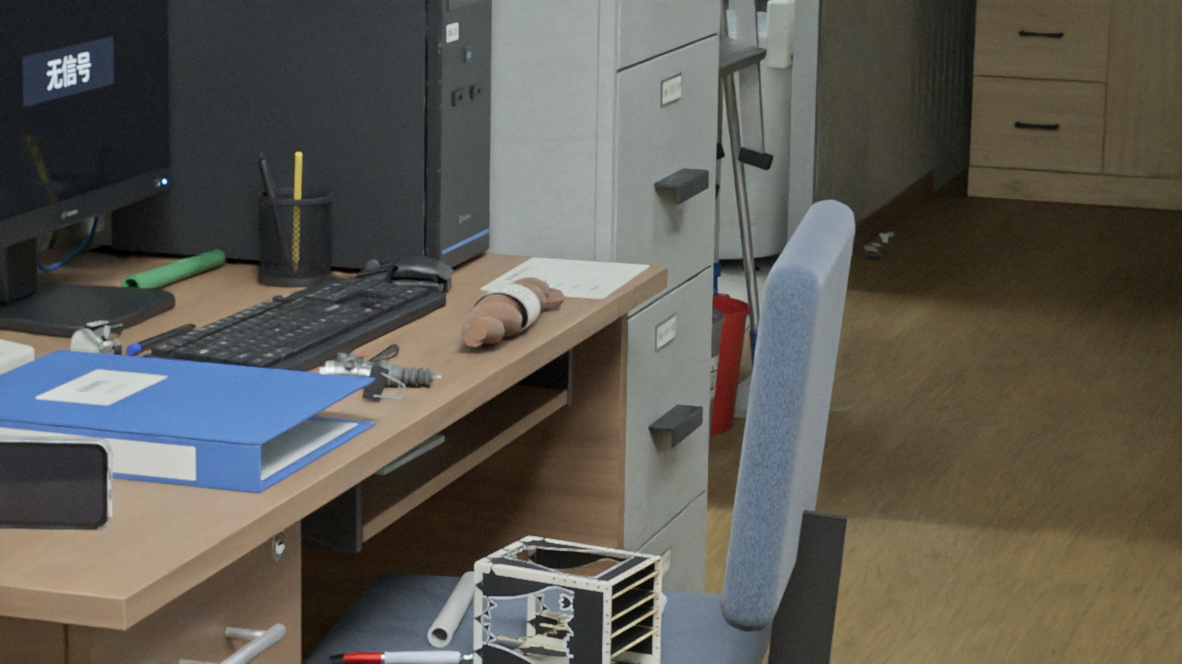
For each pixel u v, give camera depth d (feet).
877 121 26.105
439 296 10.714
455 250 11.345
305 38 11.182
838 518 9.750
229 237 11.431
